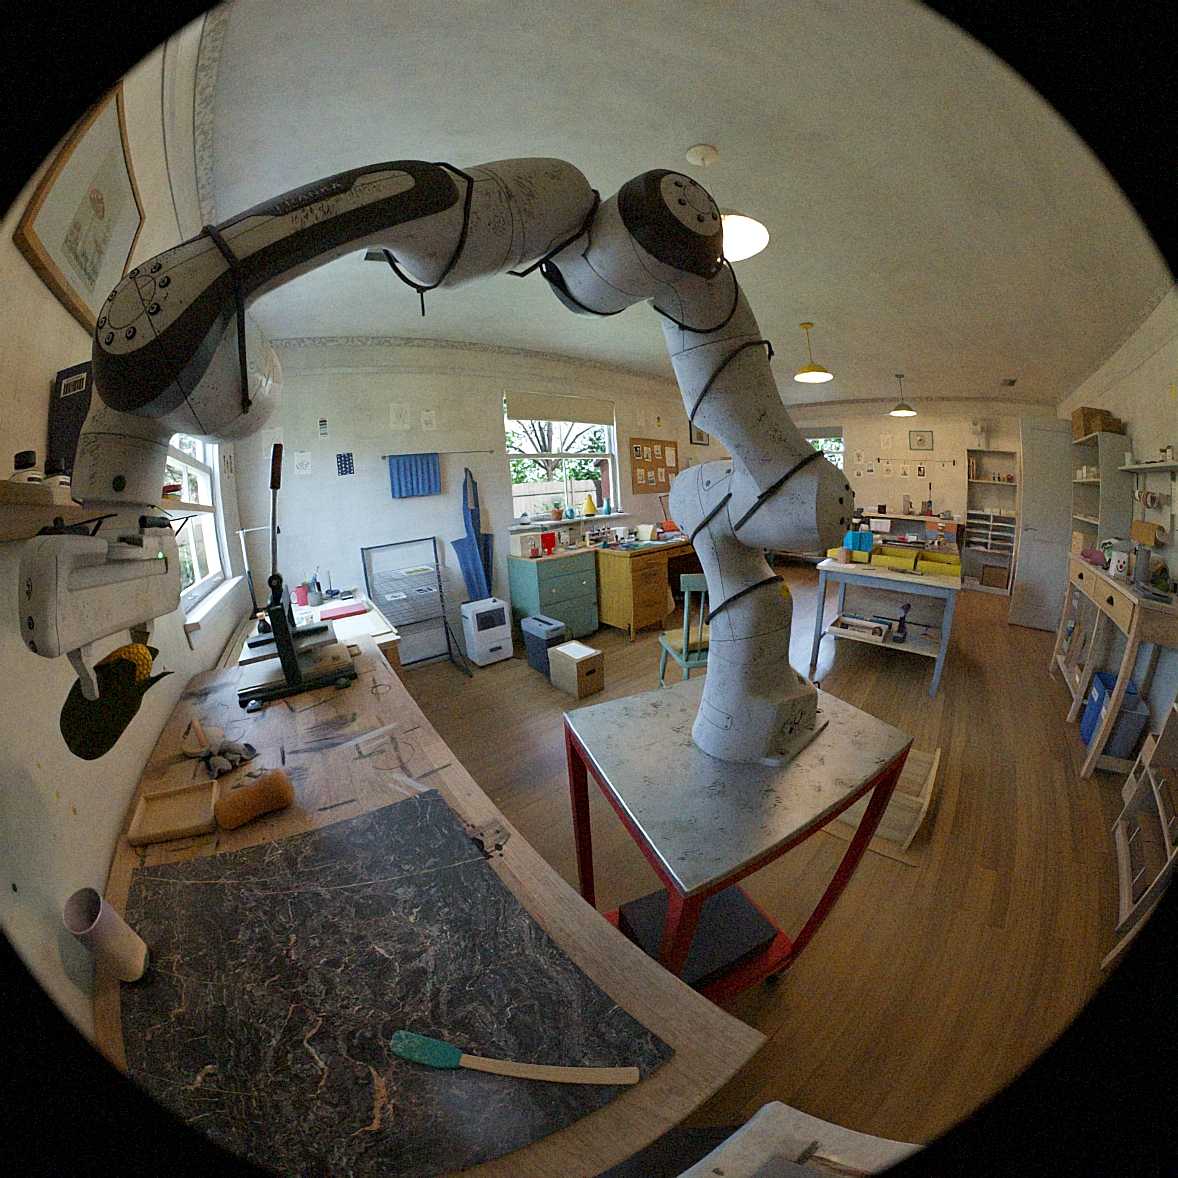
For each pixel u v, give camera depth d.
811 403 4.995
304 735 0.591
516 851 0.380
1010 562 2.985
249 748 0.516
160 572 0.233
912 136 0.385
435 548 2.831
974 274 0.970
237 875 0.269
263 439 1.996
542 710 2.247
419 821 0.417
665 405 4.236
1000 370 1.999
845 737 0.465
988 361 1.936
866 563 2.213
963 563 3.642
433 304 1.994
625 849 1.219
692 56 0.388
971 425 3.194
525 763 1.766
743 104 0.548
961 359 2.130
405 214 0.162
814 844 1.064
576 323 2.551
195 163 0.339
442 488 2.847
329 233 0.138
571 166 0.233
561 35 0.342
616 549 3.128
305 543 2.284
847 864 0.484
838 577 2.193
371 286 1.617
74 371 0.209
